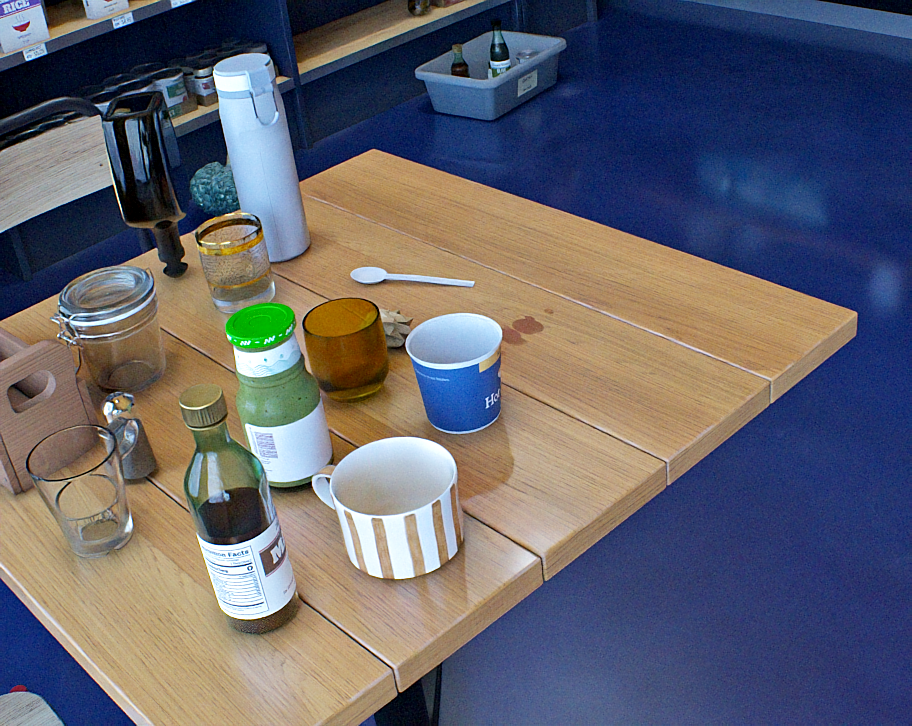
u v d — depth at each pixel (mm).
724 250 2931
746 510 2115
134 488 1113
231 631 939
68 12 3281
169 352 1320
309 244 1493
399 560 954
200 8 3747
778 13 4439
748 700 1753
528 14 4354
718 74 3969
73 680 1931
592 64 4177
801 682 1769
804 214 3048
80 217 3306
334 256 1473
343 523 961
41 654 1989
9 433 1094
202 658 917
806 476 2174
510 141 3658
